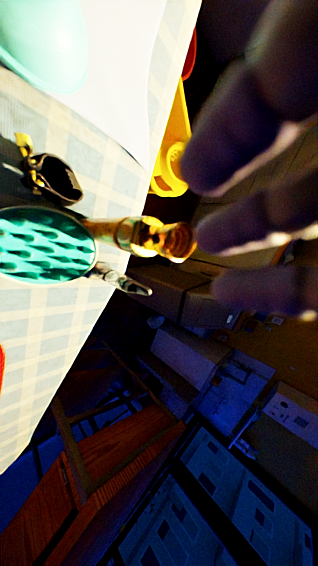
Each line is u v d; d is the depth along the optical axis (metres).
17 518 0.452
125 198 0.187
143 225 0.105
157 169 0.661
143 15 0.129
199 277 1.202
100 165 0.155
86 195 0.159
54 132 0.125
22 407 0.218
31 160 0.107
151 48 0.142
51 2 0.069
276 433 1.583
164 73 0.158
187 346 1.700
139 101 0.153
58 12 0.072
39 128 0.119
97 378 0.929
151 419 0.729
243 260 1.205
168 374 1.817
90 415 0.603
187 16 0.150
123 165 0.170
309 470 1.427
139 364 2.233
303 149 0.979
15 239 0.106
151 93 0.158
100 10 0.114
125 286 0.153
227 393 1.881
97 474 0.457
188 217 1.557
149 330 2.007
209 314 0.986
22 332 0.175
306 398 1.389
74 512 0.583
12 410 0.210
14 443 0.237
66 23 0.076
